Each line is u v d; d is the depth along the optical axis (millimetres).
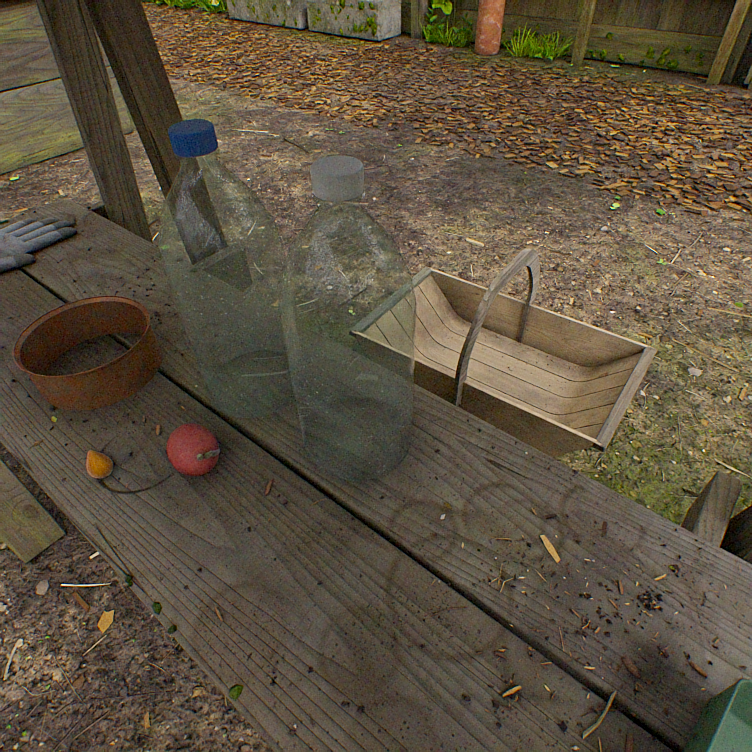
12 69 1616
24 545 702
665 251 1255
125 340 590
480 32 2647
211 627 358
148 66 640
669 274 1184
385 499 429
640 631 349
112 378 500
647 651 340
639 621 353
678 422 868
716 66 2176
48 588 693
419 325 986
